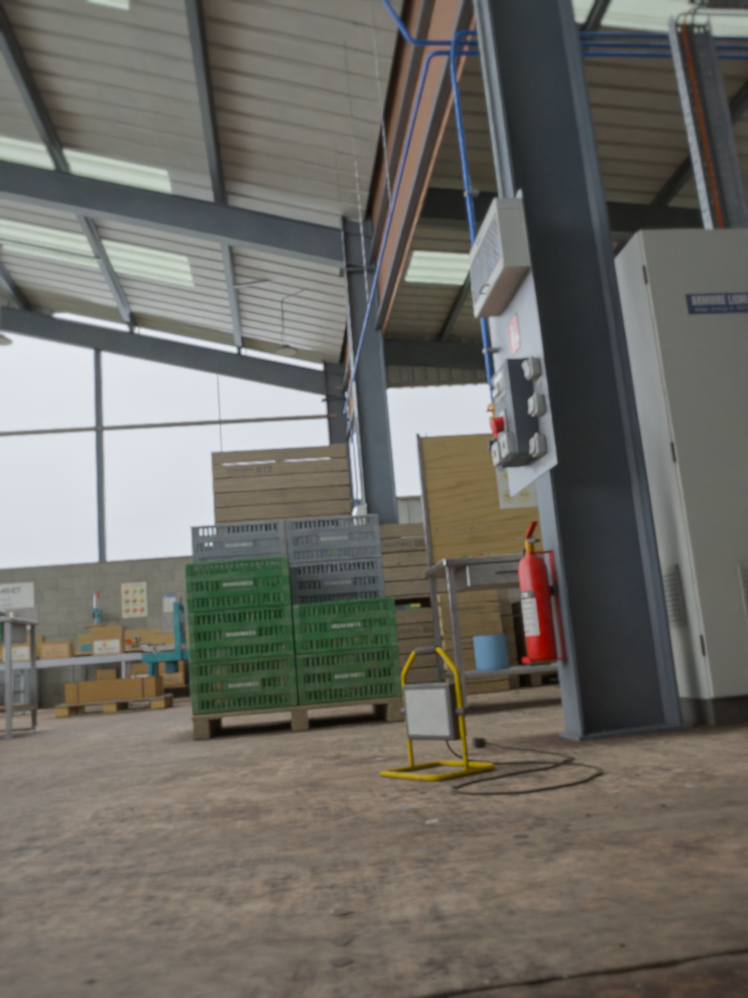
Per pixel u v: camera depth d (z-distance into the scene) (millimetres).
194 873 1524
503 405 3454
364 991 910
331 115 8872
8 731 6184
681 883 1198
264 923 1188
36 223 12466
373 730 4292
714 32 8425
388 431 10340
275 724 5381
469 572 4954
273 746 3885
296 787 2509
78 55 8571
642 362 3504
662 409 3353
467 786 2251
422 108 7208
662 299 3392
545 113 3670
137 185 10891
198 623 5214
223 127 9431
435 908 1191
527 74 3699
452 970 949
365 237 10798
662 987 858
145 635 14424
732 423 3319
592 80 9185
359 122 8895
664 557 3419
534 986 896
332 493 7450
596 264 3551
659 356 3352
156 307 14843
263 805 2228
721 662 3125
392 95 8676
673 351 3352
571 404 3415
